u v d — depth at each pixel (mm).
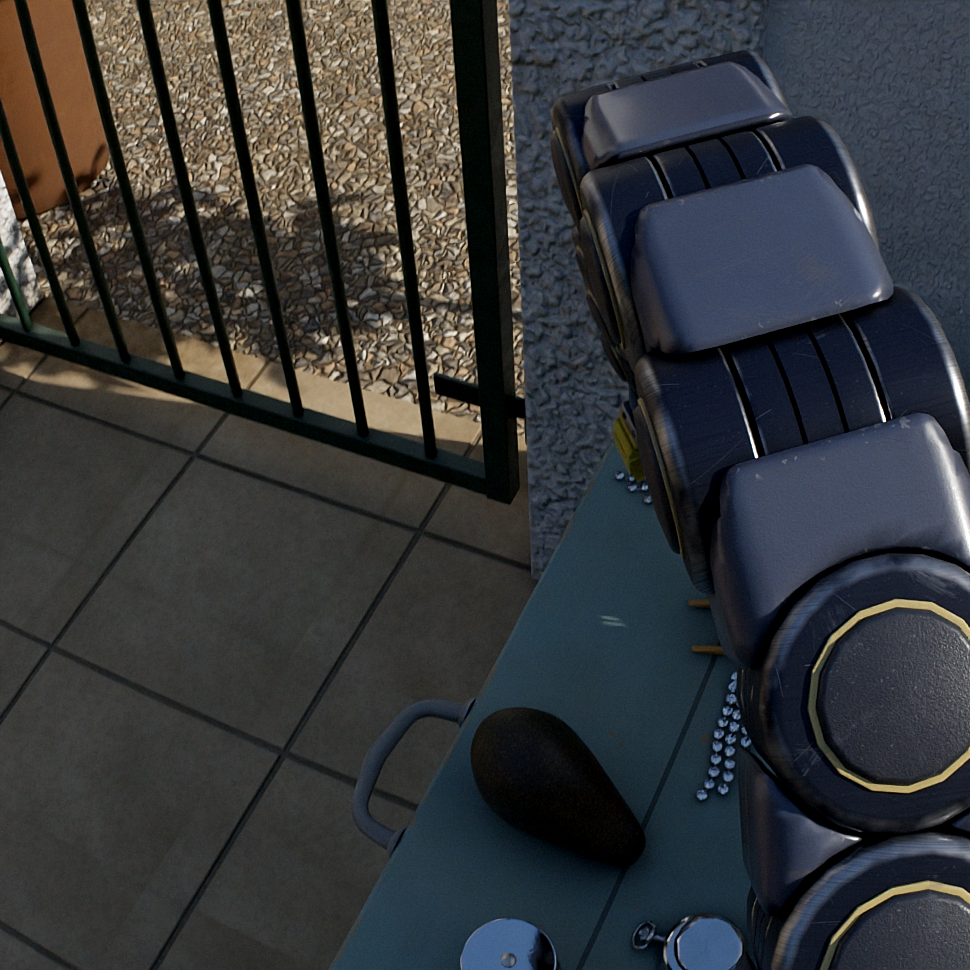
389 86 1090
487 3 981
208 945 1185
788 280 252
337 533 1535
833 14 817
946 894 217
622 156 292
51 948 1179
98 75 1234
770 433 240
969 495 234
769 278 253
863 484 235
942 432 235
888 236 934
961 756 221
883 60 825
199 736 1352
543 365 1199
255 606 1468
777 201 262
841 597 228
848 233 255
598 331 1134
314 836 1268
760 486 237
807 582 235
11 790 1307
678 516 247
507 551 1506
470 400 1399
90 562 1520
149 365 1602
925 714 221
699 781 717
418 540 1523
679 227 264
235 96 1180
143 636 1444
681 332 252
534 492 1350
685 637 785
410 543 1523
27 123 1880
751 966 261
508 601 1458
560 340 1164
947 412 236
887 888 220
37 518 1572
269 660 1417
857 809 223
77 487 1605
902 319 244
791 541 235
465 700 1372
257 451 1631
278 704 1377
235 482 1597
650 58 898
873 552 241
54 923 1199
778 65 868
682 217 265
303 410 1527
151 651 1430
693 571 253
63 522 1566
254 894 1224
